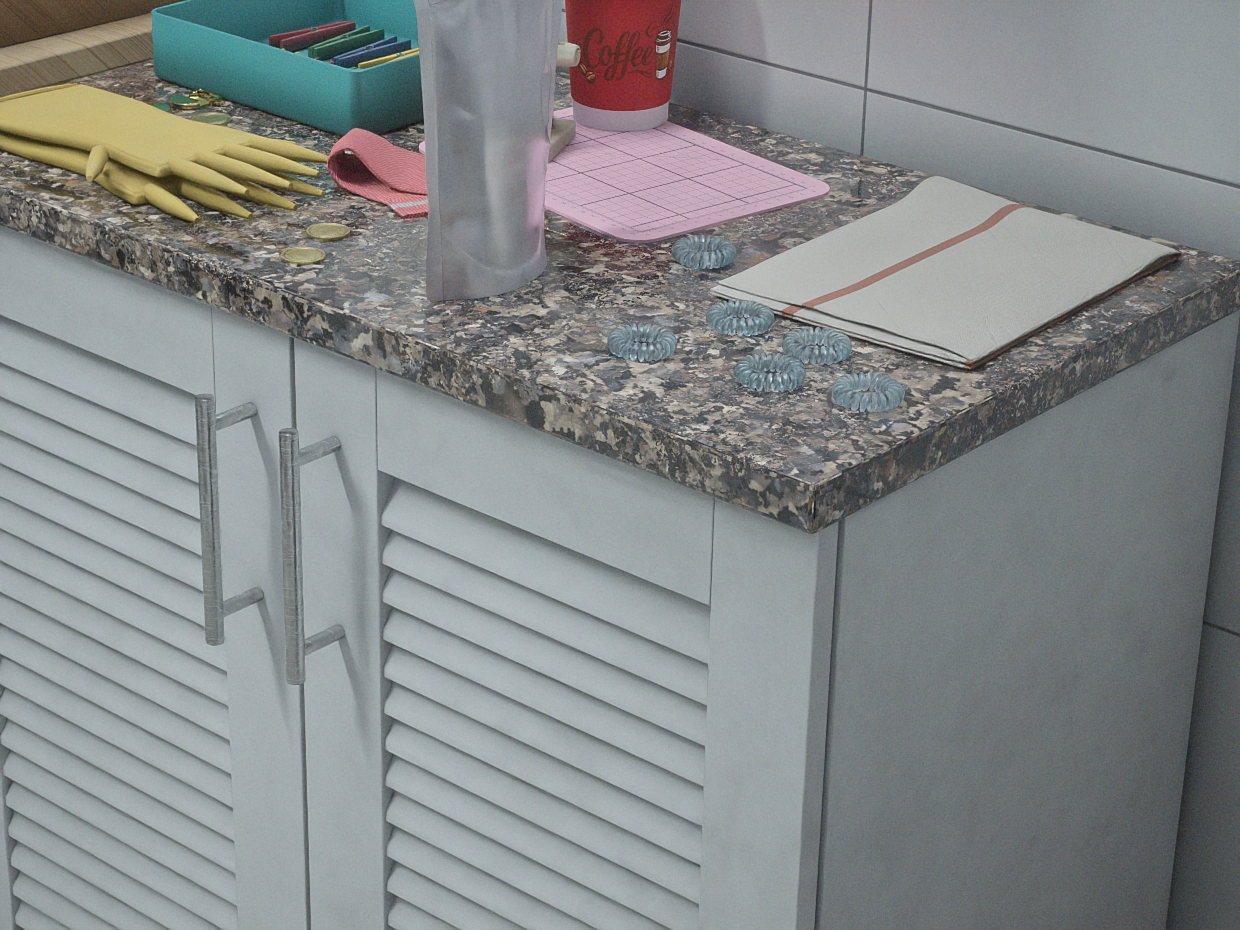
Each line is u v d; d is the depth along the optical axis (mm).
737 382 1557
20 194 1816
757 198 1828
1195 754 1909
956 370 1579
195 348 1768
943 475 1542
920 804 1631
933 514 1546
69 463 1915
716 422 1507
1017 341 1616
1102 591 1730
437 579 1686
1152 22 1758
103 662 1951
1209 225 1775
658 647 1587
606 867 1672
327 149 1906
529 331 1618
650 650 1590
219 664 1859
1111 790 1822
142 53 2195
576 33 1929
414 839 1788
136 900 2014
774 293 1660
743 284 1673
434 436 1644
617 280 1695
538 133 1681
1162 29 1754
